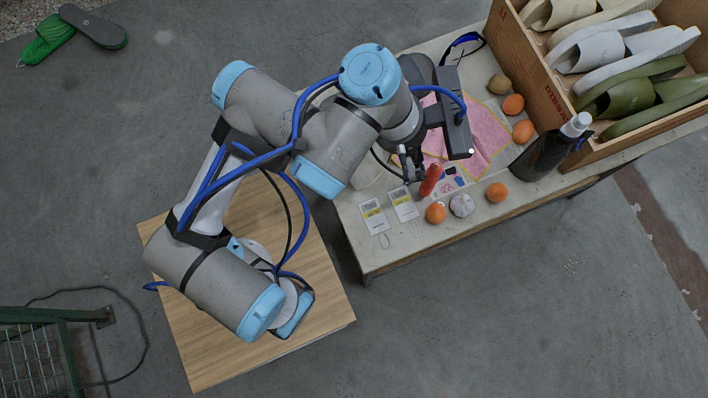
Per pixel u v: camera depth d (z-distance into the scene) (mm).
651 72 991
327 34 1999
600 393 1627
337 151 489
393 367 1657
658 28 1117
